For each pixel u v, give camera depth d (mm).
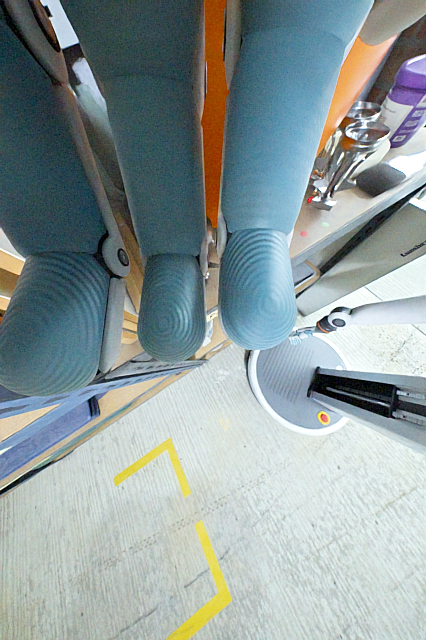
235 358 1016
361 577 634
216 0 71
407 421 331
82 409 488
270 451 818
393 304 372
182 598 669
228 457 830
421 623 579
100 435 942
